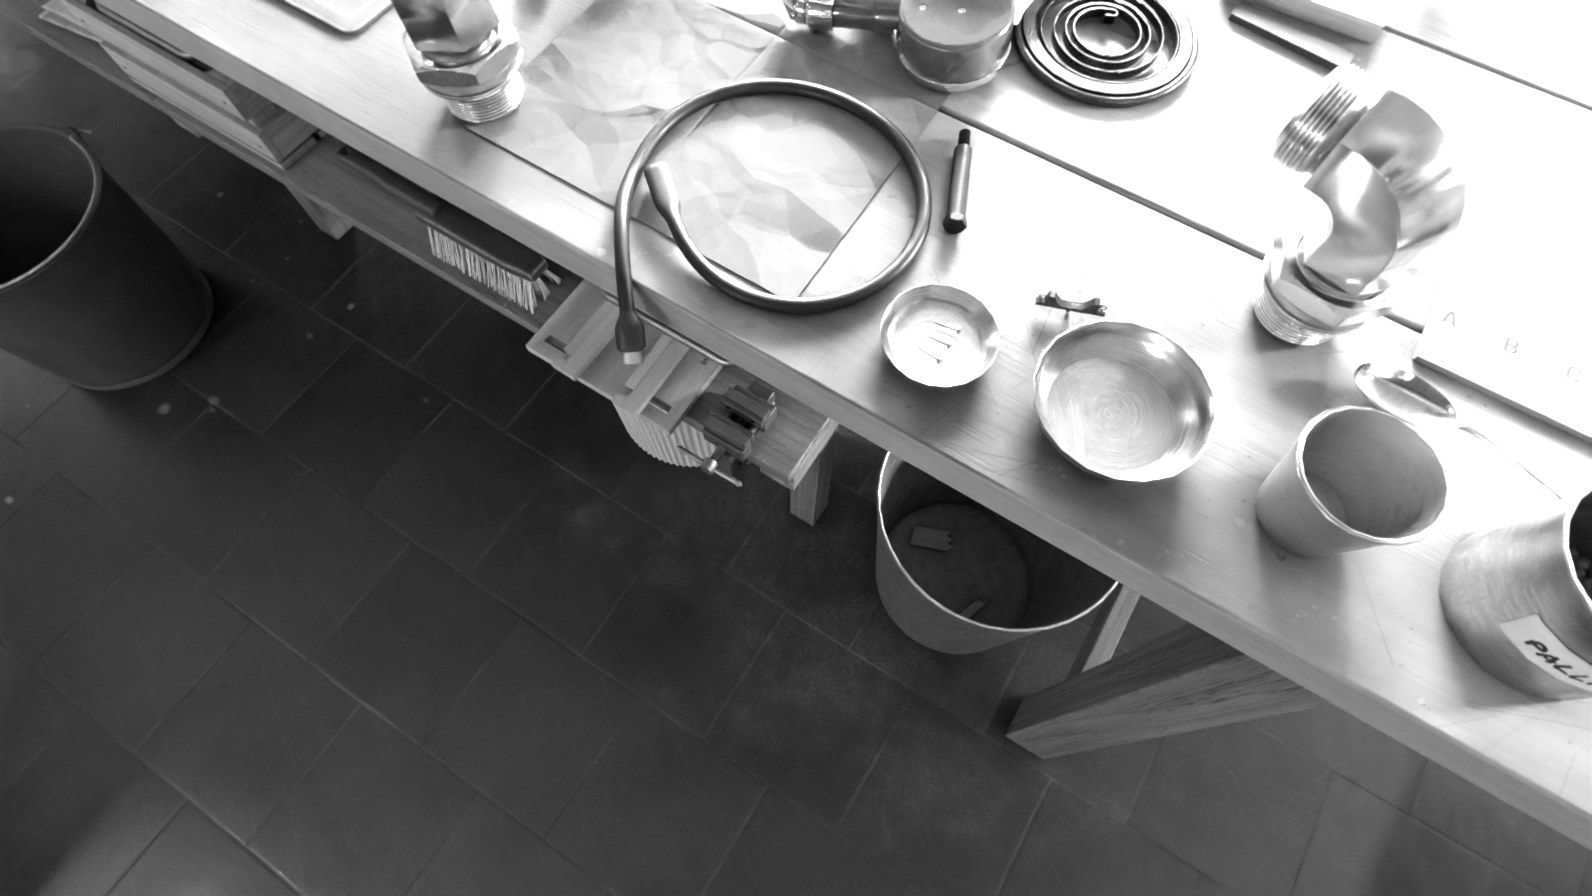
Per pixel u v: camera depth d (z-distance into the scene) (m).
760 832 1.016
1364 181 0.314
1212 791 1.039
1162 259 0.414
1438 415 0.373
